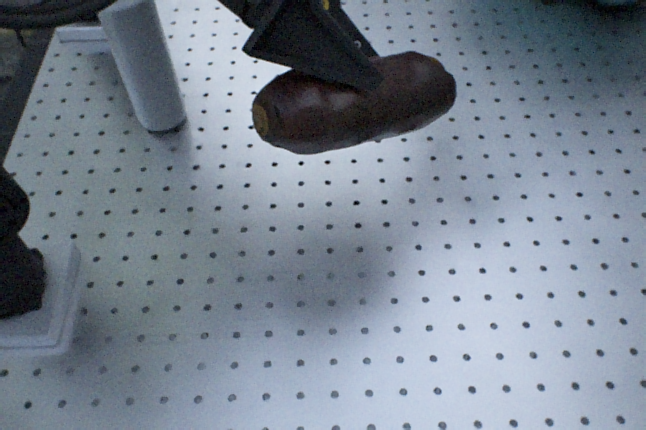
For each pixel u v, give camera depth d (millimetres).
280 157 587
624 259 508
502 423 431
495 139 592
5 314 470
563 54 663
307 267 513
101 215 552
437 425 432
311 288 500
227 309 491
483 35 686
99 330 484
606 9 707
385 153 586
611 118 604
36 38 713
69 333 483
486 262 510
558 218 539
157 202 559
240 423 437
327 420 436
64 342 479
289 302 493
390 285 500
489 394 444
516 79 642
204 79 657
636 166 567
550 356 459
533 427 429
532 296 490
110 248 530
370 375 455
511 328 474
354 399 445
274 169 578
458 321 479
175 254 524
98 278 512
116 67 673
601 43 672
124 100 641
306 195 558
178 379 458
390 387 449
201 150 595
